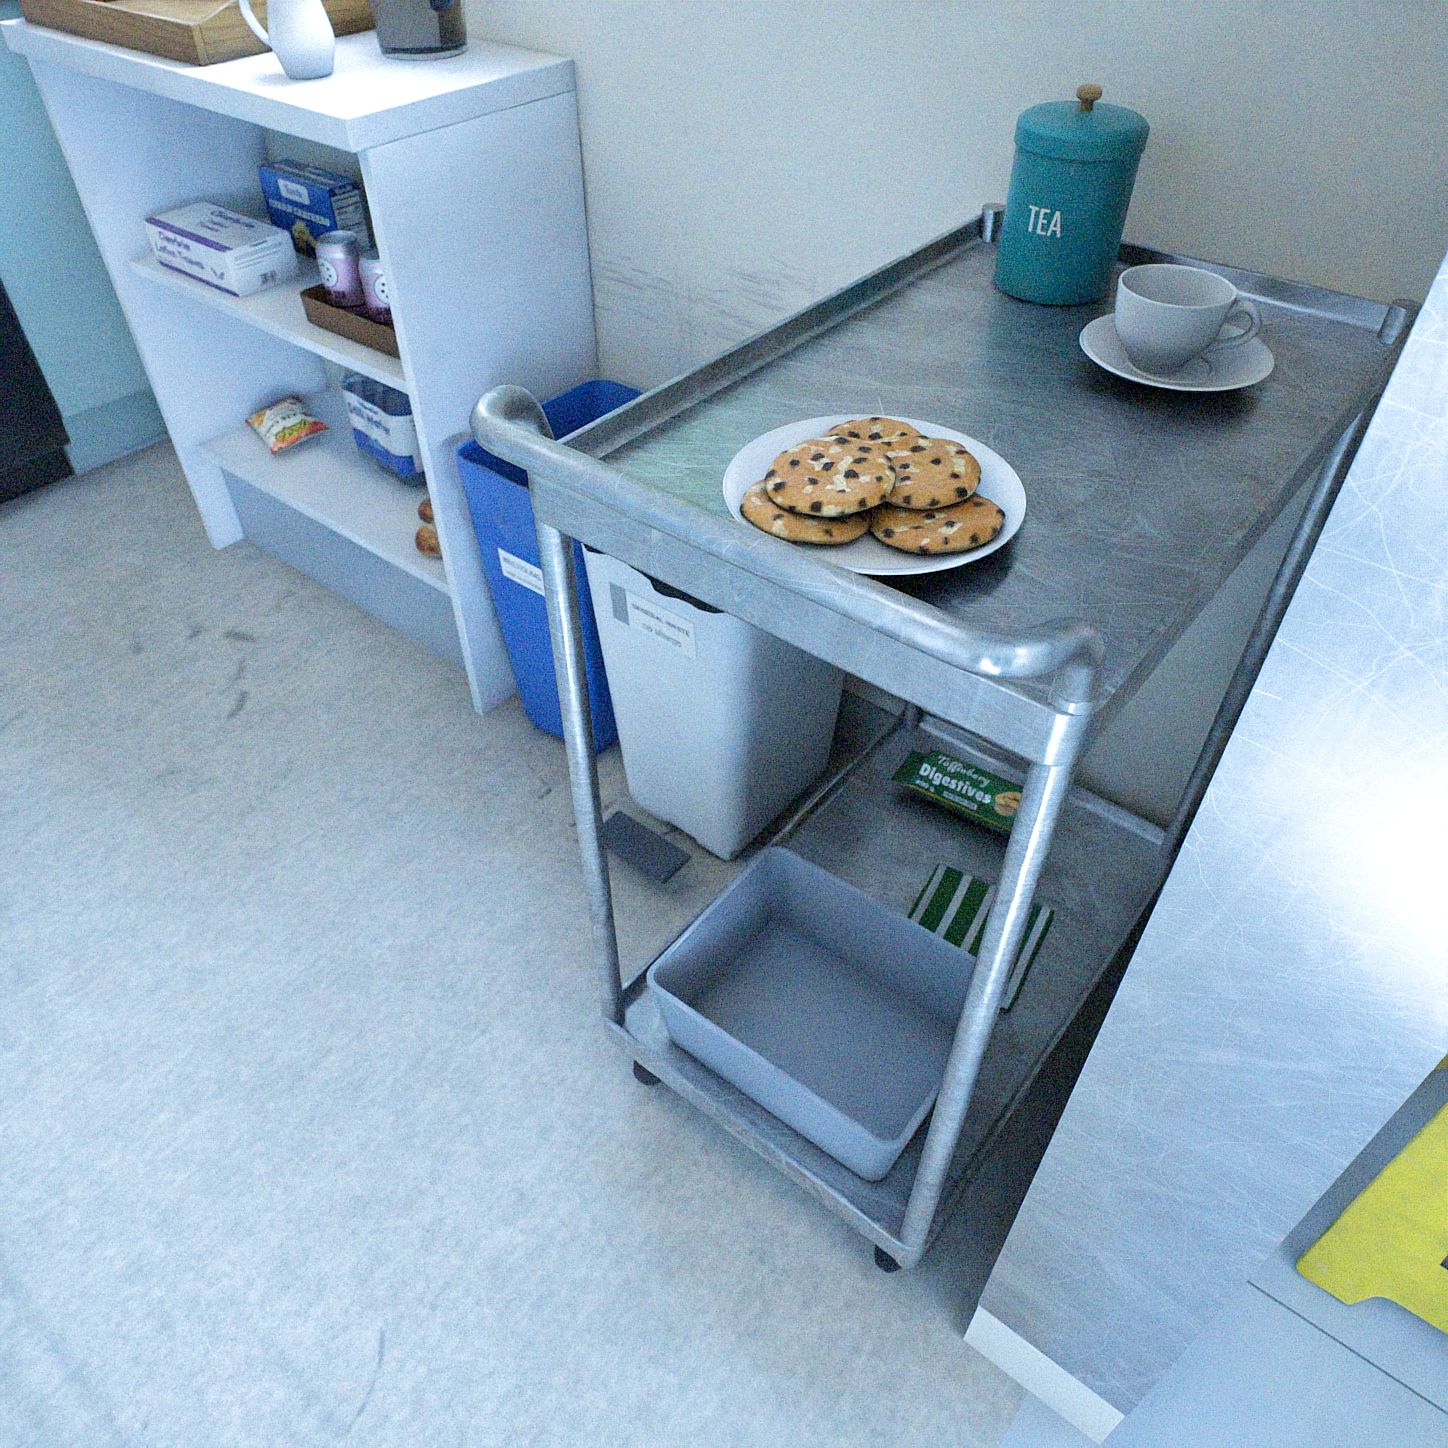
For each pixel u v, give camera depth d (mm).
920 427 779
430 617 1869
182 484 2352
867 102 1171
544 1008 1405
